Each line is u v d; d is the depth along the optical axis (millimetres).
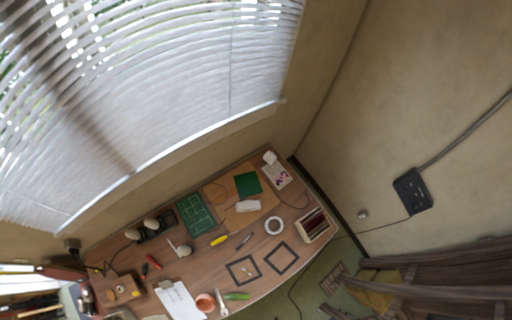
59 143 129
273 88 554
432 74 261
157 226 640
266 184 919
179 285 549
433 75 258
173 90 309
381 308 550
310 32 429
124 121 271
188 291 540
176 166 615
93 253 466
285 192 908
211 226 763
